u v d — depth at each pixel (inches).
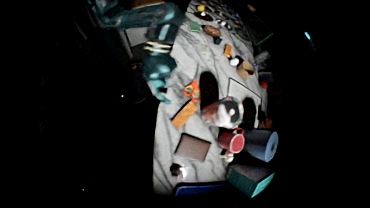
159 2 21.57
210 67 16.98
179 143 14.19
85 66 16.96
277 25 59.54
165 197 12.99
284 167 35.64
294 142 65.75
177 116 14.29
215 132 16.17
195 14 18.93
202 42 17.21
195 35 17.02
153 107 48.12
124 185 38.81
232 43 19.65
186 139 14.47
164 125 14.29
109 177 30.77
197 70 16.03
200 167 15.09
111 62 19.45
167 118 14.48
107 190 24.01
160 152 13.79
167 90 14.78
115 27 5.99
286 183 35.58
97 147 26.21
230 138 13.10
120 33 24.08
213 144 15.94
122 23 5.34
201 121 15.70
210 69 16.94
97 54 12.14
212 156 15.75
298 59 51.21
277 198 25.50
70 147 10.11
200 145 14.92
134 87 37.25
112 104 42.45
